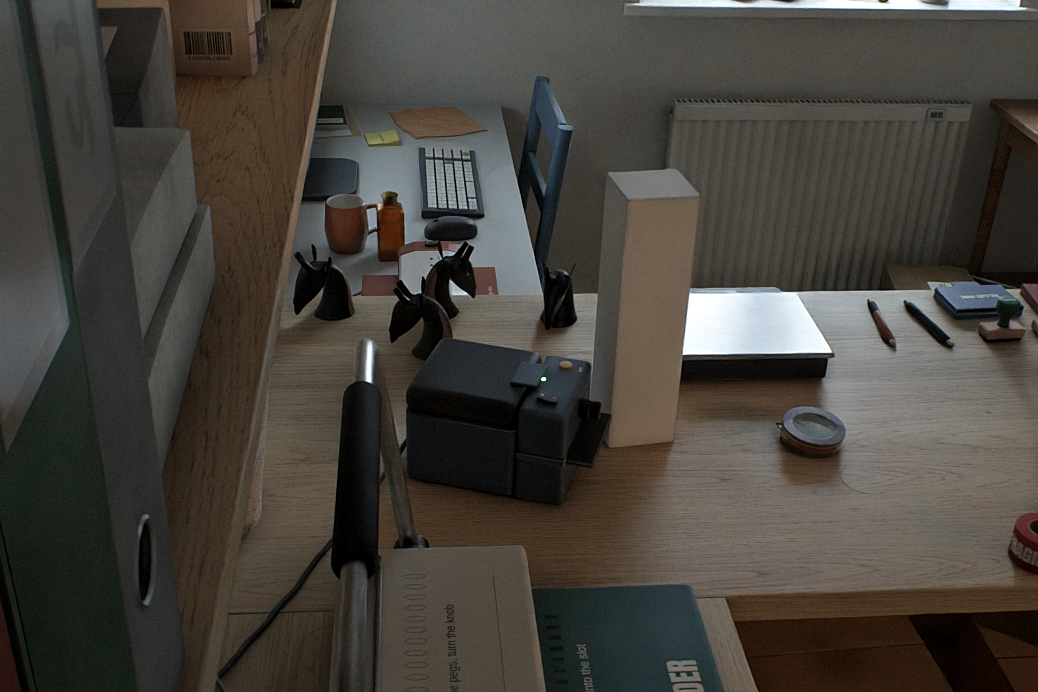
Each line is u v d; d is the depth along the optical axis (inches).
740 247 133.07
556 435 53.04
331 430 59.94
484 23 121.38
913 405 63.85
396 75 123.14
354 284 87.90
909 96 129.18
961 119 127.80
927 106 126.83
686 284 55.82
